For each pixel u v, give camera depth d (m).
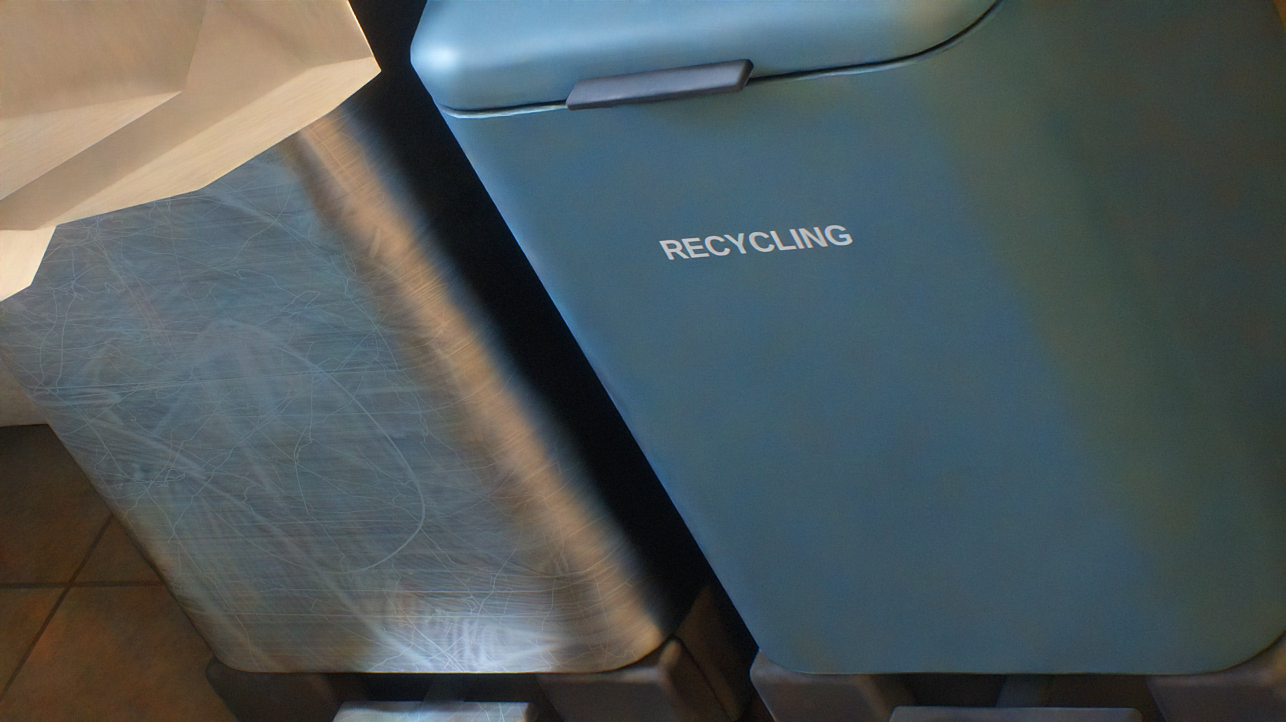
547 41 1.522
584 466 1.777
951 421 1.577
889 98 1.447
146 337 1.797
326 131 1.640
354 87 0.064
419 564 1.840
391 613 1.885
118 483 1.907
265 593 1.924
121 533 2.328
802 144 1.489
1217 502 1.577
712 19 1.470
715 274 1.573
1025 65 1.444
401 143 1.667
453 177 1.699
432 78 1.565
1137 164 1.520
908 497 1.628
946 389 1.563
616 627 1.820
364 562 1.861
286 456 1.820
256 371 1.777
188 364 1.798
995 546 1.627
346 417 1.773
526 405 1.745
